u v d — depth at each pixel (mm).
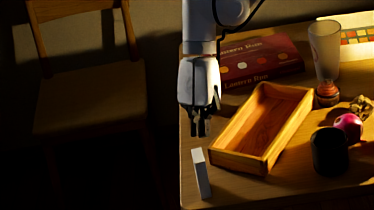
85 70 2851
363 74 2001
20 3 2839
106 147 3193
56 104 2675
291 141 1810
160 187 2725
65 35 2914
